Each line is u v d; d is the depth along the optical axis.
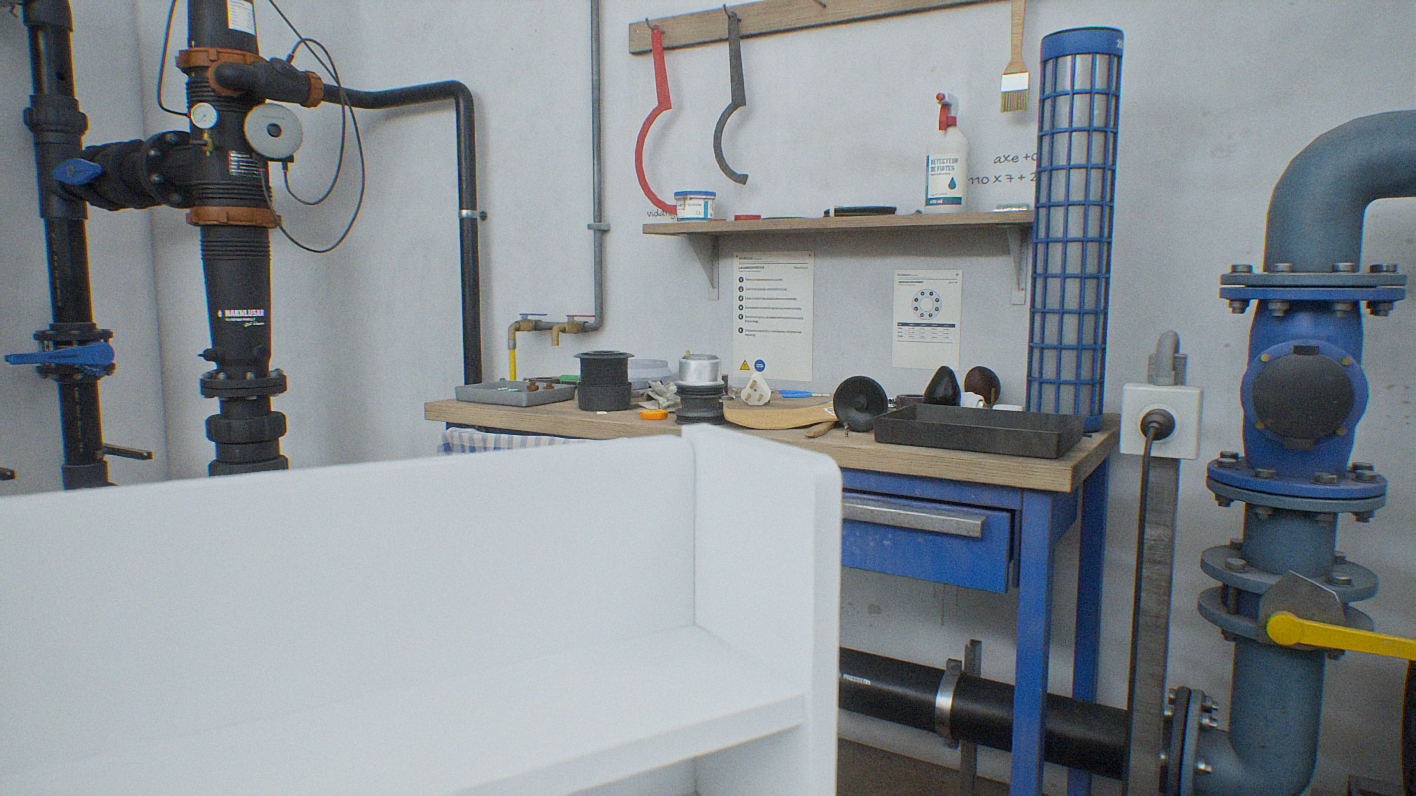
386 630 0.432
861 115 2.008
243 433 2.565
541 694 0.431
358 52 2.804
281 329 3.141
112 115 3.351
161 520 0.380
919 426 1.410
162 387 3.562
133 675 0.381
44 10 2.928
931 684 1.620
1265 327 1.295
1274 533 1.309
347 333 2.966
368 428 2.961
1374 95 1.546
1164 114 1.708
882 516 1.390
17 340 3.144
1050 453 1.316
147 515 0.377
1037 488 1.290
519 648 0.468
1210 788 1.385
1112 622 1.849
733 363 2.237
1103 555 1.786
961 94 1.894
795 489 0.431
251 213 2.513
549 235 2.493
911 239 1.980
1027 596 1.342
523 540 0.463
